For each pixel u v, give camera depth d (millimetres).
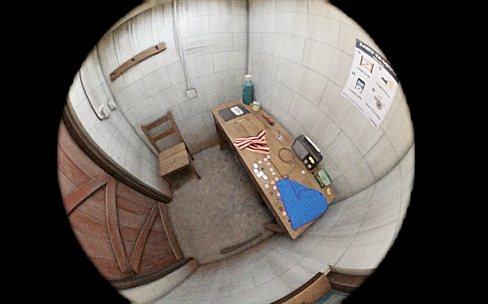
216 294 257
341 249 185
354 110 343
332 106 481
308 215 582
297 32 334
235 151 1001
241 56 907
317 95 547
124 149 681
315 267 205
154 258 501
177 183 1513
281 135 959
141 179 836
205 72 916
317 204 614
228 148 1840
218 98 1247
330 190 658
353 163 455
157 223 895
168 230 991
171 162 1195
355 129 382
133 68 472
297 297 96
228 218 1262
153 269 385
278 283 232
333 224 415
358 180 427
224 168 1645
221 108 1203
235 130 1000
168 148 1434
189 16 331
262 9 315
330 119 538
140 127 918
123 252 245
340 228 320
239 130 999
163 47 488
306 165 758
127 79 507
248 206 1342
